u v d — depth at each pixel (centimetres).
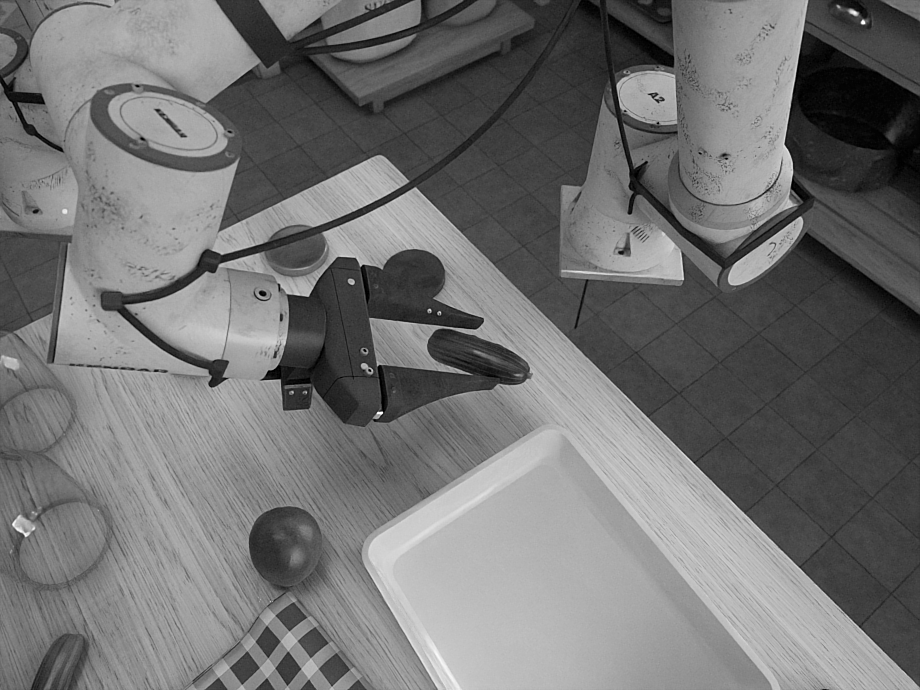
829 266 194.8
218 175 38.6
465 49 230.0
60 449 78.0
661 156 74.3
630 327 182.9
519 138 223.7
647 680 64.9
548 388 82.6
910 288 168.9
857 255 174.7
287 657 64.0
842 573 147.9
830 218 181.7
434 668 61.1
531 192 210.3
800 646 66.9
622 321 184.0
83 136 39.3
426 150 220.4
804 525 153.6
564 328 182.6
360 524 73.4
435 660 65.3
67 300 42.1
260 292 48.9
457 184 212.0
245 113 229.9
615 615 68.1
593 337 181.1
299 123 227.3
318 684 62.6
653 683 64.8
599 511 73.5
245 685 64.1
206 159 37.9
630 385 173.2
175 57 43.1
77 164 39.5
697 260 73.9
